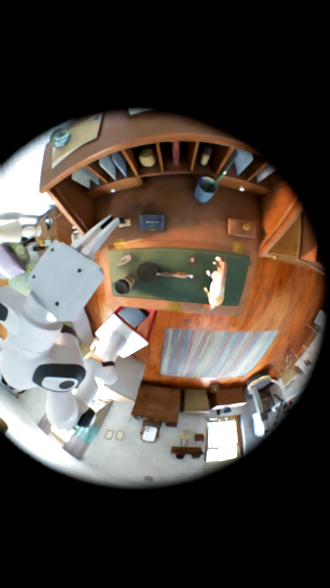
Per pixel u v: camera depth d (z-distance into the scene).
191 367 1.706
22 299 0.121
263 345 1.084
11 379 0.084
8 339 0.091
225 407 1.367
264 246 0.240
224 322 1.191
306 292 0.501
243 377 1.492
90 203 0.364
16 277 0.958
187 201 0.303
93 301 1.675
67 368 0.148
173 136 0.064
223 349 1.353
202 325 1.308
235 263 0.340
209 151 0.102
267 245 0.223
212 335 1.316
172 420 1.398
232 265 0.348
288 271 0.605
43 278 0.127
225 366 1.486
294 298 0.648
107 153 0.110
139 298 0.543
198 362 1.606
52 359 0.140
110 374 0.588
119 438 1.282
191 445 0.966
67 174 0.144
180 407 1.913
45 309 0.118
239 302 0.395
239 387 1.629
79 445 0.937
